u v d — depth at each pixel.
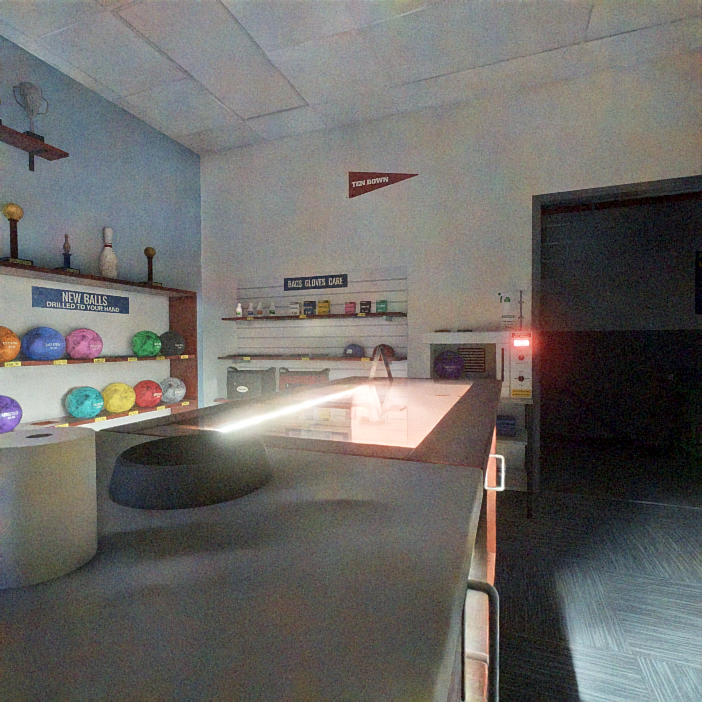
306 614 0.211
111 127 3.090
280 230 3.682
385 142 3.320
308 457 0.502
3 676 0.172
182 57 2.620
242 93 3.000
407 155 3.259
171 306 3.570
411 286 3.274
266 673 0.173
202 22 2.336
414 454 0.513
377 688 0.165
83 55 2.598
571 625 1.595
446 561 0.261
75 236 2.838
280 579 0.242
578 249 4.701
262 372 3.442
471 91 2.992
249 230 3.797
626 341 4.558
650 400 4.492
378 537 0.294
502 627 1.586
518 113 2.966
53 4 2.209
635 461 3.781
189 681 0.169
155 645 0.189
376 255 3.371
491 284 3.061
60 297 2.718
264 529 0.307
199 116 3.300
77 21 2.334
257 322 3.758
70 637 0.195
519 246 2.986
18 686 0.167
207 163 3.946
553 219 4.784
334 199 3.490
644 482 3.214
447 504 0.353
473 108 3.075
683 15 2.306
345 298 3.447
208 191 3.950
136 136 3.297
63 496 0.247
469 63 2.692
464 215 3.117
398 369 3.299
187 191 3.820
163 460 0.452
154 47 2.526
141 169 3.343
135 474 0.355
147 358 3.029
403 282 3.268
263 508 0.347
